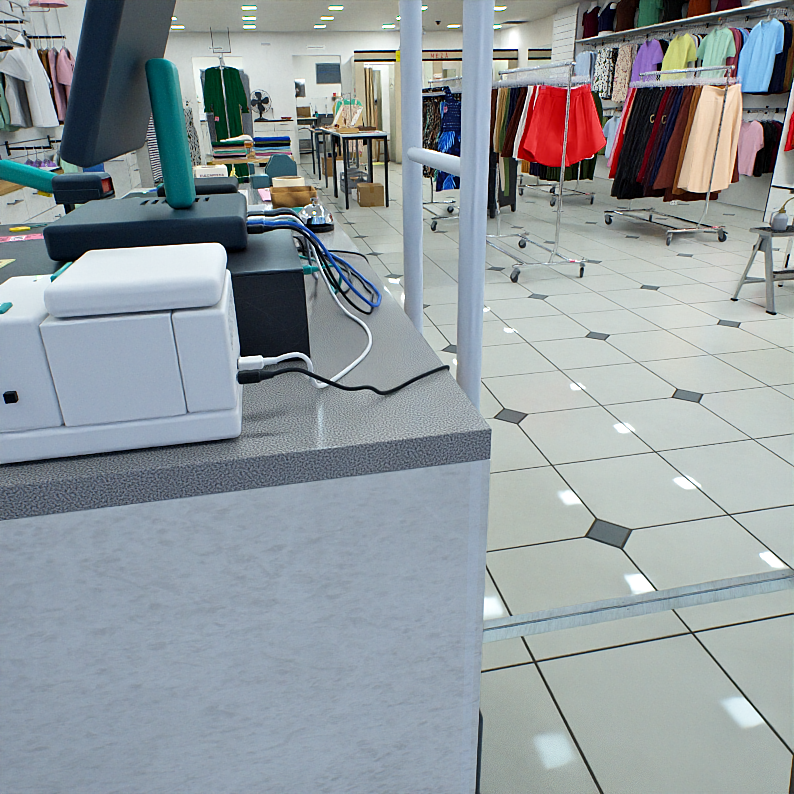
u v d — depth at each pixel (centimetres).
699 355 316.5
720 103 509.0
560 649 149.4
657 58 798.9
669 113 539.0
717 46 694.6
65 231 67.5
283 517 52.9
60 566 50.6
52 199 422.3
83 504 48.9
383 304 87.2
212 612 55.4
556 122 408.3
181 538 51.8
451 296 422.0
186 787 63.3
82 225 67.9
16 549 49.3
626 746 126.7
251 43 1286.6
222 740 61.7
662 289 426.2
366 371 65.5
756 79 645.5
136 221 69.0
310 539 54.4
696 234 592.7
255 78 1313.0
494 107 465.5
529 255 528.1
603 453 231.3
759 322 360.2
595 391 280.4
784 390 277.1
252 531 52.9
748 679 140.5
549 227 641.0
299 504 52.7
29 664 53.7
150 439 50.5
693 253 521.4
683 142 524.9
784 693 137.0
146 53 72.9
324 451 51.2
